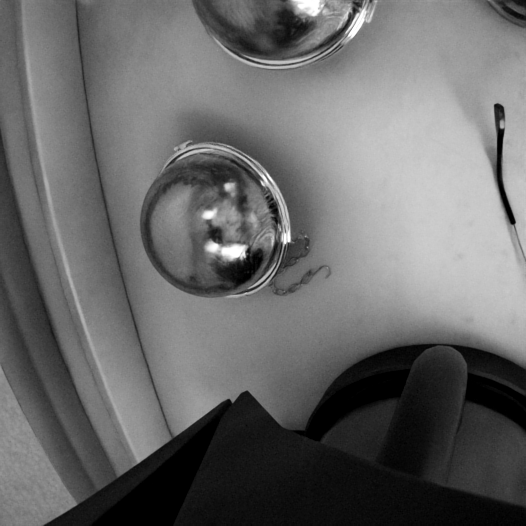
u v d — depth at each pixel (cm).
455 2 15.9
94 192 29.8
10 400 25.5
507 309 20.6
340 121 21.0
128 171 28.7
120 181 29.4
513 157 17.7
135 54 24.7
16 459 25.5
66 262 28.1
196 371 33.5
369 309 24.5
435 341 23.3
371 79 19.4
